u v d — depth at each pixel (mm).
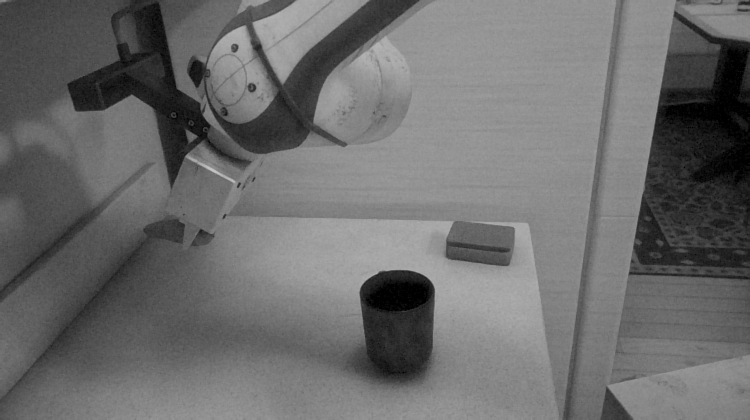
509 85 941
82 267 850
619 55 900
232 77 419
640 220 2797
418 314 656
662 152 3442
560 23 889
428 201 1054
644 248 2591
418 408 666
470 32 912
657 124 3641
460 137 991
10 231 748
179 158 596
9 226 746
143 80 590
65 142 846
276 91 411
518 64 924
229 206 607
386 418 656
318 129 440
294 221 1050
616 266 1064
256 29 414
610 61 916
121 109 980
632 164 974
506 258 891
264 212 1110
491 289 850
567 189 1009
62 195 842
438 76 949
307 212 1098
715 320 2172
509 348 743
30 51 775
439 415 656
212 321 819
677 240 2633
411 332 664
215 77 428
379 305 732
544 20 890
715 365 771
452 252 914
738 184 3058
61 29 833
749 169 2909
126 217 957
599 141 976
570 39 897
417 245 962
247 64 413
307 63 401
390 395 685
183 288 890
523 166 1000
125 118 992
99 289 891
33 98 782
